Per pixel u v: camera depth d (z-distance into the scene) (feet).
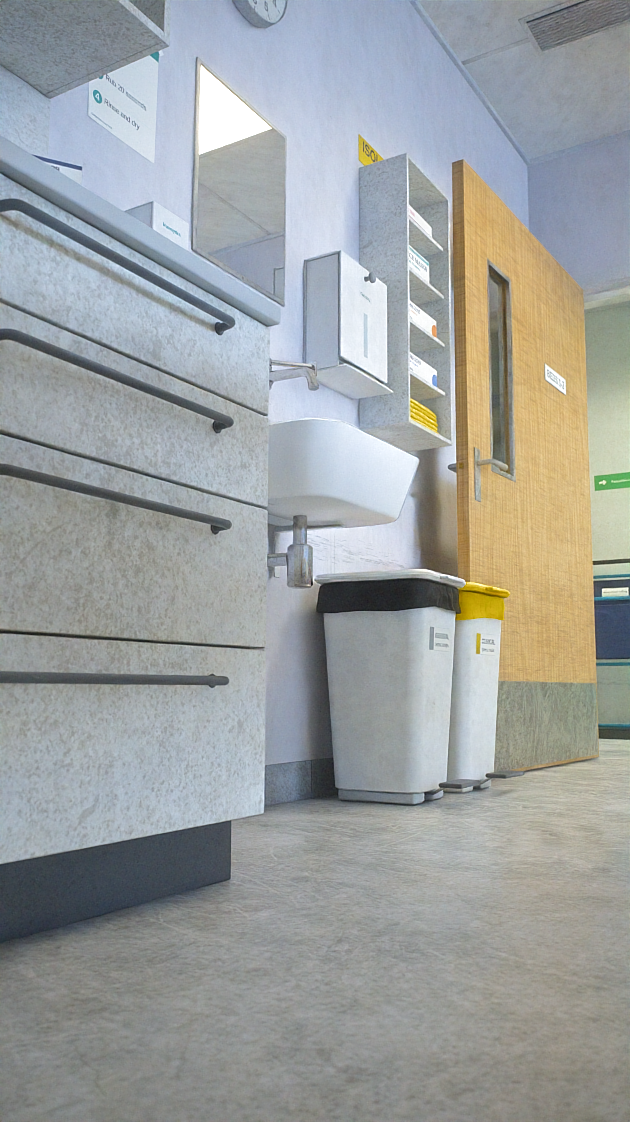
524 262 12.211
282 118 8.757
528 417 11.939
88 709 3.758
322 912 4.095
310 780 8.389
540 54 12.459
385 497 7.264
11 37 5.648
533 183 14.936
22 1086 2.294
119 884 4.118
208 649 4.434
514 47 12.361
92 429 3.879
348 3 10.060
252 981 3.126
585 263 14.340
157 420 4.230
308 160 9.117
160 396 4.068
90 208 3.859
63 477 3.725
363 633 8.135
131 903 4.173
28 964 3.304
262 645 4.812
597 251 14.265
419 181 10.203
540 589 11.871
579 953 3.478
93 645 3.804
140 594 4.060
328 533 8.978
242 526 4.731
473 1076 2.367
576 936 3.718
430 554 10.925
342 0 9.946
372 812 7.422
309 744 8.450
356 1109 2.178
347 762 8.128
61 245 3.798
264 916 4.018
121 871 4.134
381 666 8.032
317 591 8.738
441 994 3.002
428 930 3.798
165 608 4.193
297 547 7.271
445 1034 2.654
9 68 5.931
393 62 10.941
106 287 4.005
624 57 12.545
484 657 9.139
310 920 3.953
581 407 13.797
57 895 3.818
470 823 6.840
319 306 8.749
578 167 14.578
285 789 8.045
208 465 4.527
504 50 12.410
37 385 3.641
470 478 10.312
